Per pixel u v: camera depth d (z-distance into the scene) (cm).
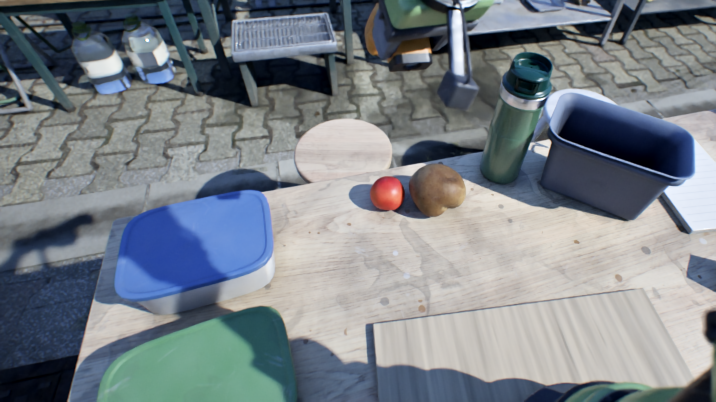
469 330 52.0
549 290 57.7
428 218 65.0
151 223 53.3
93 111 187.5
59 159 166.5
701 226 66.1
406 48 41.2
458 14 32.5
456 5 32.3
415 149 184.6
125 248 50.4
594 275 59.9
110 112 187.7
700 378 23.1
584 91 147.5
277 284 55.7
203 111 192.7
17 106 186.7
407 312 54.1
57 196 154.4
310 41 189.7
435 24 36.0
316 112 196.9
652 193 60.6
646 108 218.1
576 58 248.6
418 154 182.6
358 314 53.5
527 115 59.4
